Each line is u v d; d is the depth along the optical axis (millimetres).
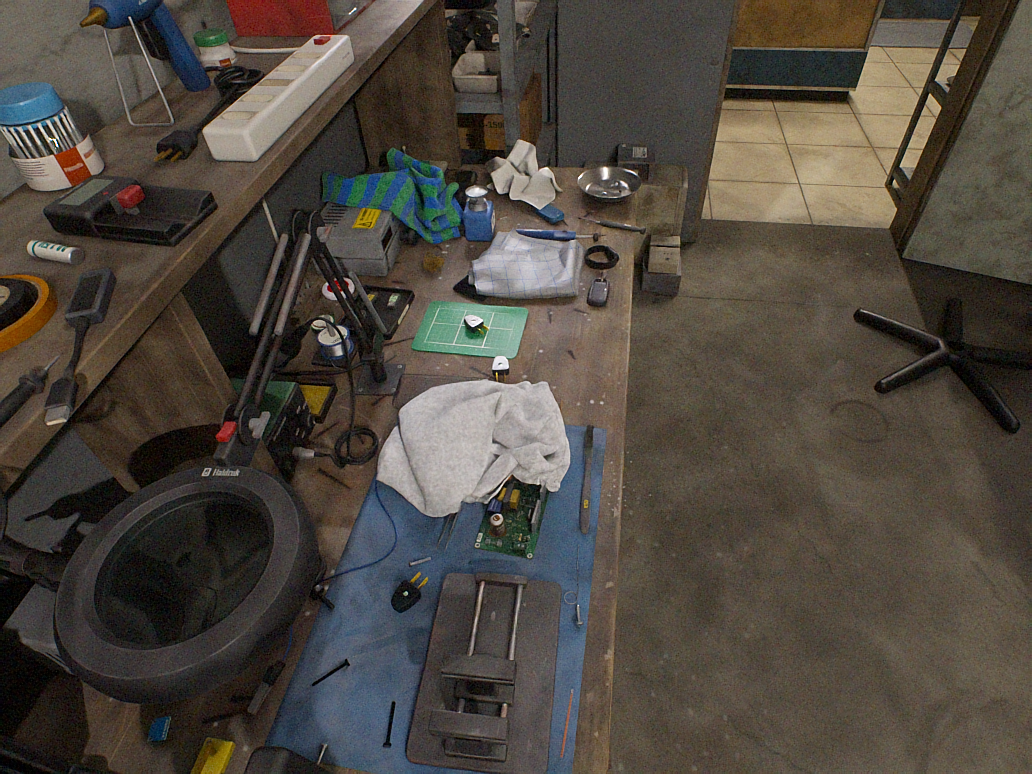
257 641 427
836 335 2269
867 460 1872
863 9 3354
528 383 929
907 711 1383
